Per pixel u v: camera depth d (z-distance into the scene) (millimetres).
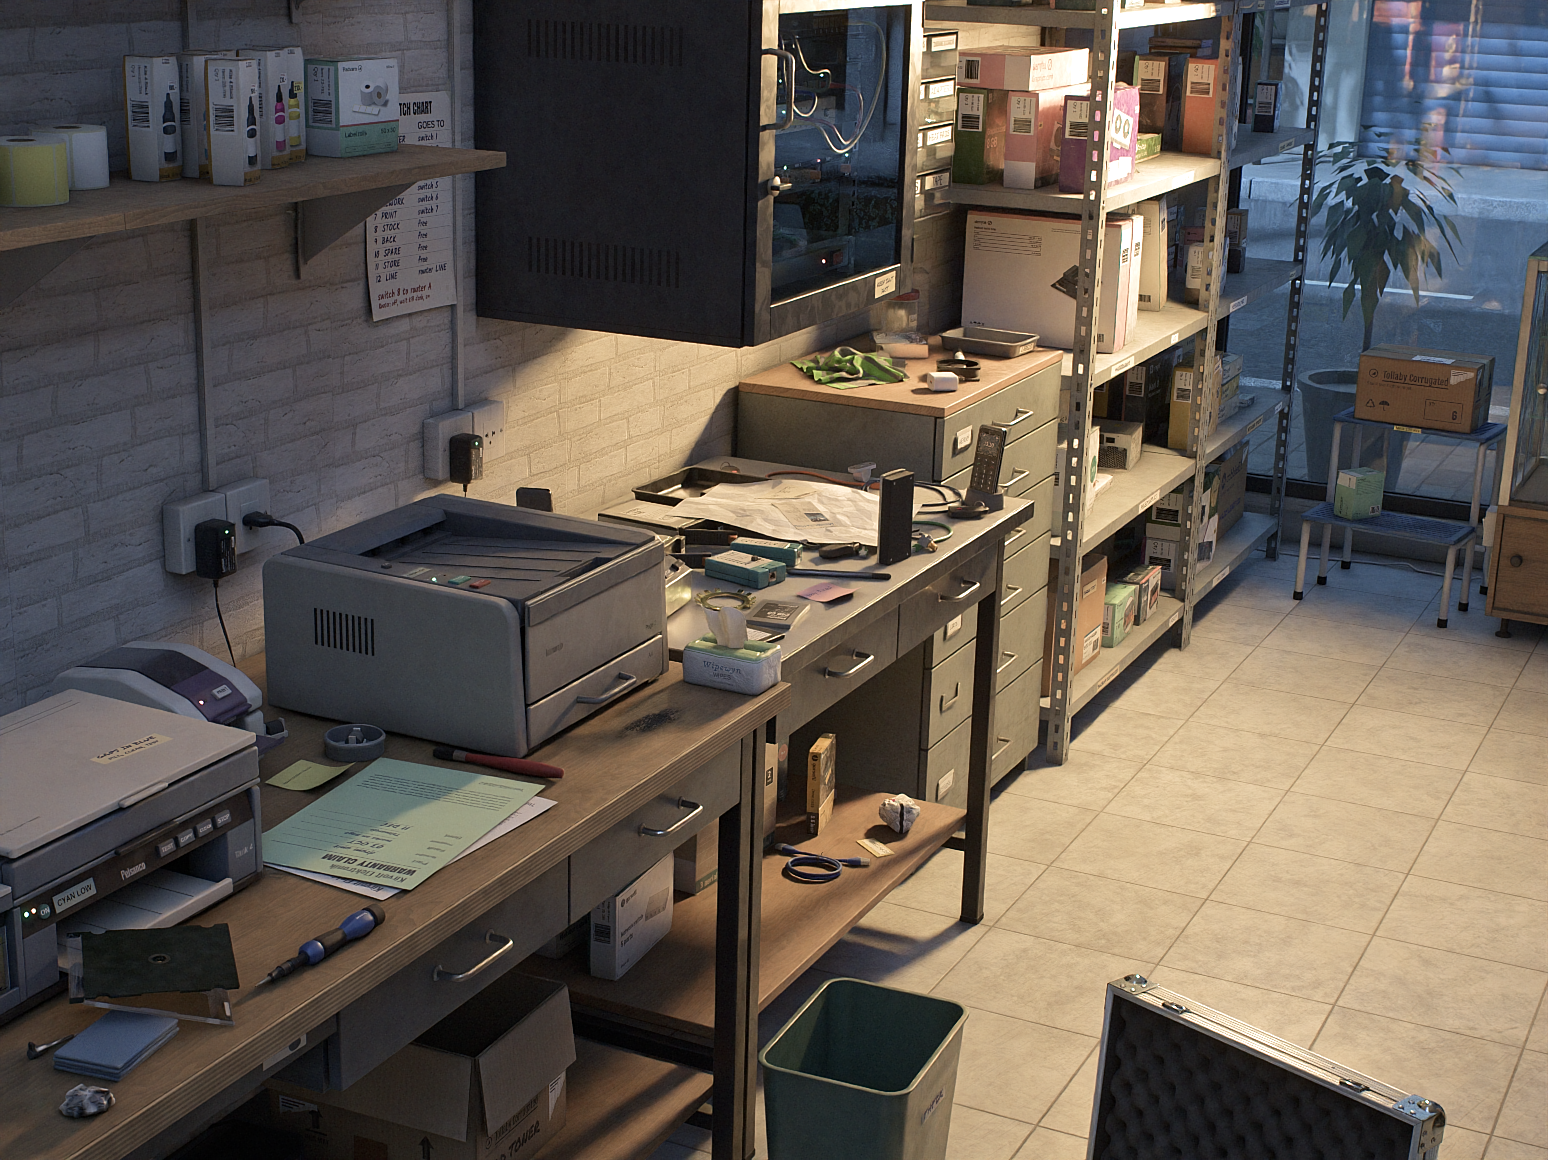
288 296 2917
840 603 3228
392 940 2161
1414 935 3998
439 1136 2726
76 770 2122
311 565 2667
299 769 2563
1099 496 5010
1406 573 6181
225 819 2207
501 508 2938
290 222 2898
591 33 3110
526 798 2494
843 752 4186
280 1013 2016
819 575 3354
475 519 2902
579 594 2664
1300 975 3836
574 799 2508
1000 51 4565
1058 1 4407
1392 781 4702
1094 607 4967
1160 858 4291
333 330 3013
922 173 4333
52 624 2619
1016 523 3748
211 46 2714
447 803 2477
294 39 2850
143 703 2468
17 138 2316
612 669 2766
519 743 2597
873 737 4150
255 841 2258
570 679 2677
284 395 2940
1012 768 4713
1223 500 5985
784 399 4059
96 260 2594
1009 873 4206
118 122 2592
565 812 2472
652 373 3824
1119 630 5130
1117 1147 2940
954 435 3988
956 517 3685
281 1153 2787
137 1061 1914
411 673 2637
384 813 2447
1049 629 4744
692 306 3146
